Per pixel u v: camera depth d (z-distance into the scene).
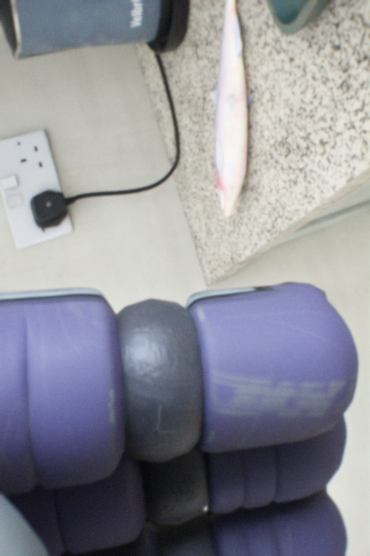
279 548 0.072
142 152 0.890
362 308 0.946
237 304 0.055
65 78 0.877
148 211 0.877
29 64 0.866
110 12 0.660
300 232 0.879
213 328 0.052
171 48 0.729
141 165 0.886
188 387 0.050
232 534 0.073
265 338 0.053
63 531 0.062
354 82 0.435
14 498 0.060
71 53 0.887
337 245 0.953
